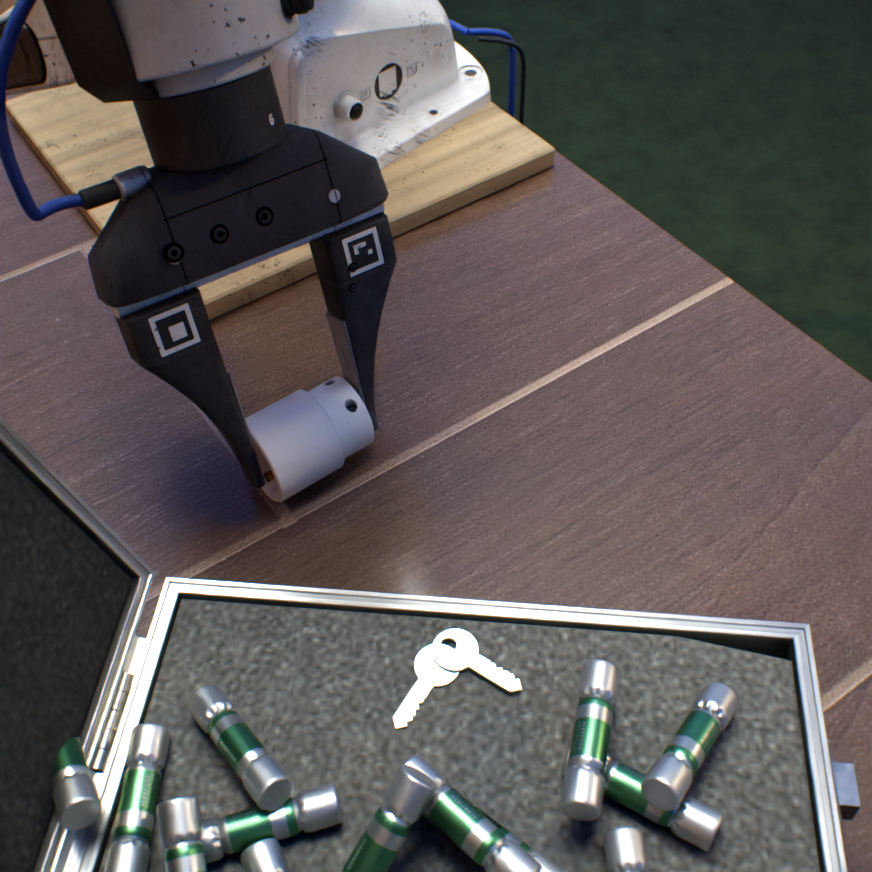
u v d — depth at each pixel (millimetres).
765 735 368
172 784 362
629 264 622
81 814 337
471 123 698
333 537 496
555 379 561
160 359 440
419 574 481
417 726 373
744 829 347
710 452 525
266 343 584
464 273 620
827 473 515
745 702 377
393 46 651
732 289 605
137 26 370
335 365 572
